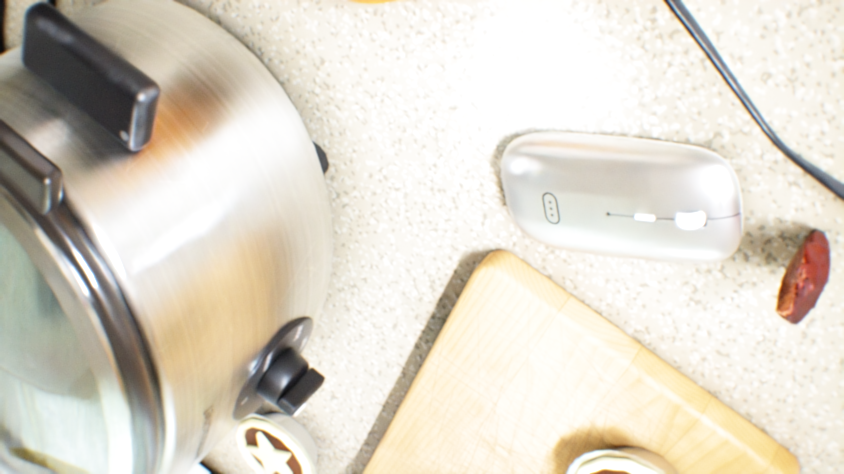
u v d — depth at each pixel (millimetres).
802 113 384
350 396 641
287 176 497
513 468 565
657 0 393
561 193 442
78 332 426
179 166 451
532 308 492
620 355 481
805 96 379
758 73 386
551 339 497
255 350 513
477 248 516
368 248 559
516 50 441
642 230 430
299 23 499
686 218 415
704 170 406
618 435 507
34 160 395
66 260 411
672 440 489
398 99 492
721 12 381
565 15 419
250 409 565
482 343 524
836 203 396
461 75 464
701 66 398
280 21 505
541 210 454
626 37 409
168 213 441
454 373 548
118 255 420
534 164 446
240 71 491
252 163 480
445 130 487
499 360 524
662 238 427
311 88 518
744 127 402
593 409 507
